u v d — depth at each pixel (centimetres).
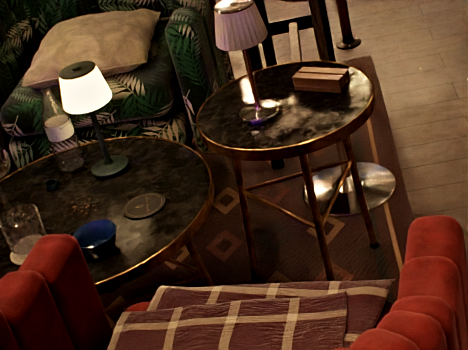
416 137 275.4
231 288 159.6
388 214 244.3
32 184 212.7
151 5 287.3
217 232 255.3
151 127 250.6
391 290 218.0
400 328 107.0
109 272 175.4
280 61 343.7
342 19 249.1
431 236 134.9
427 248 132.7
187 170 202.1
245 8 181.6
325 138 183.4
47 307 147.2
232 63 352.0
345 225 244.4
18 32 280.8
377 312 146.4
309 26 322.0
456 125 276.2
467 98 288.5
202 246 251.1
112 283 174.0
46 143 257.5
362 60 327.7
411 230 138.5
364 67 322.5
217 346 147.9
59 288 151.7
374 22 354.9
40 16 285.3
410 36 336.8
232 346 147.1
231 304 155.9
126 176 206.0
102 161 211.4
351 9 371.1
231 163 286.0
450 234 134.9
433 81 303.2
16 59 280.1
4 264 186.2
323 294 153.1
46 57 254.1
